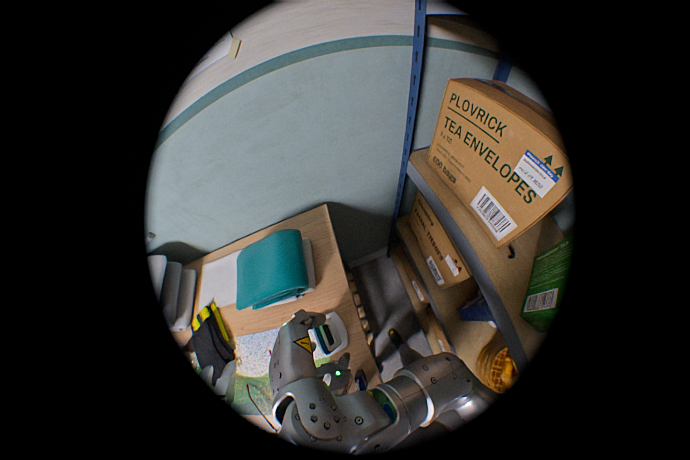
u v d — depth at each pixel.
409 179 0.630
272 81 0.223
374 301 1.101
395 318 1.021
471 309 0.447
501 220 0.258
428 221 0.555
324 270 0.411
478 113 0.223
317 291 0.383
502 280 0.250
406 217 0.815
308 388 0.090
